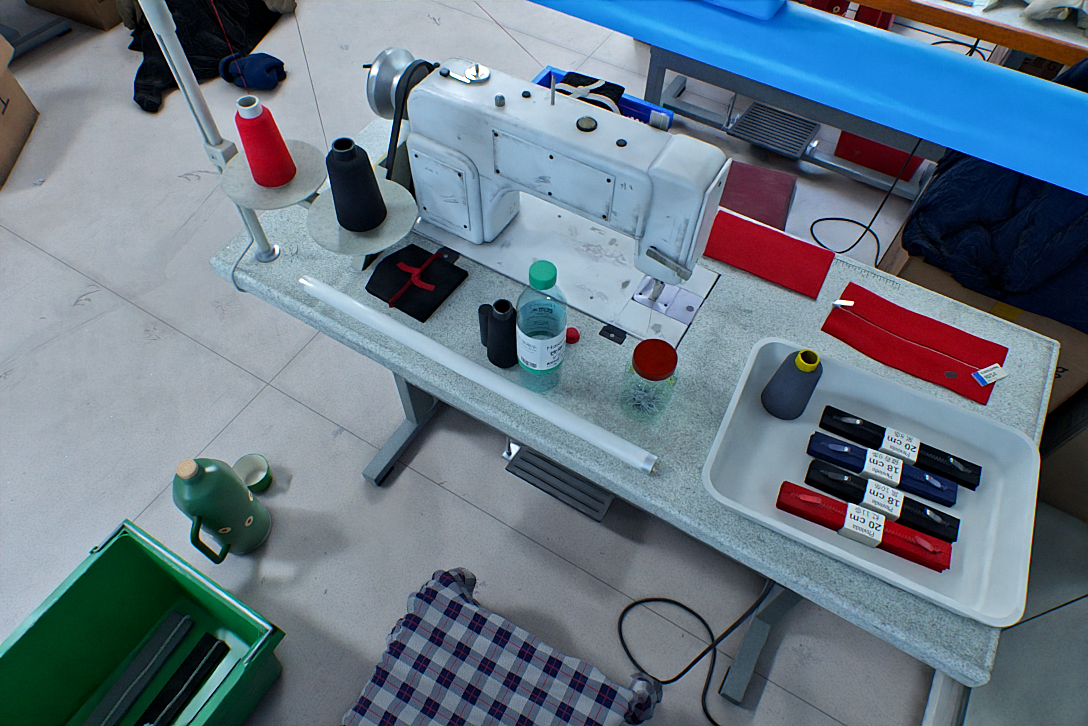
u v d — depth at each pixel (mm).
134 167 2324
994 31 1522
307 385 1852
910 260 1403
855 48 378
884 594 812
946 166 1480
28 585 1545
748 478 888
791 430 929
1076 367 1379
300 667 1459
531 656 1187
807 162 2395
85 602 1313
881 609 802
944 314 1051
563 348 898
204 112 874
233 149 923
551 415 916
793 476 891
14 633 1224
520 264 1090
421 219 1143
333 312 1034
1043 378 988
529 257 1099
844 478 858
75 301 1999
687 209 847
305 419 1794
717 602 1549
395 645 1195
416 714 1134
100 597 1340
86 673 1382
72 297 2007
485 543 1616
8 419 1779
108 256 2099
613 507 1671
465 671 1164
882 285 1081
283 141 863
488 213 1055
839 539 845
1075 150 347
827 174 2362
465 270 1070
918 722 1419
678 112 2451
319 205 868
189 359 1893
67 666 1334
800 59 386
